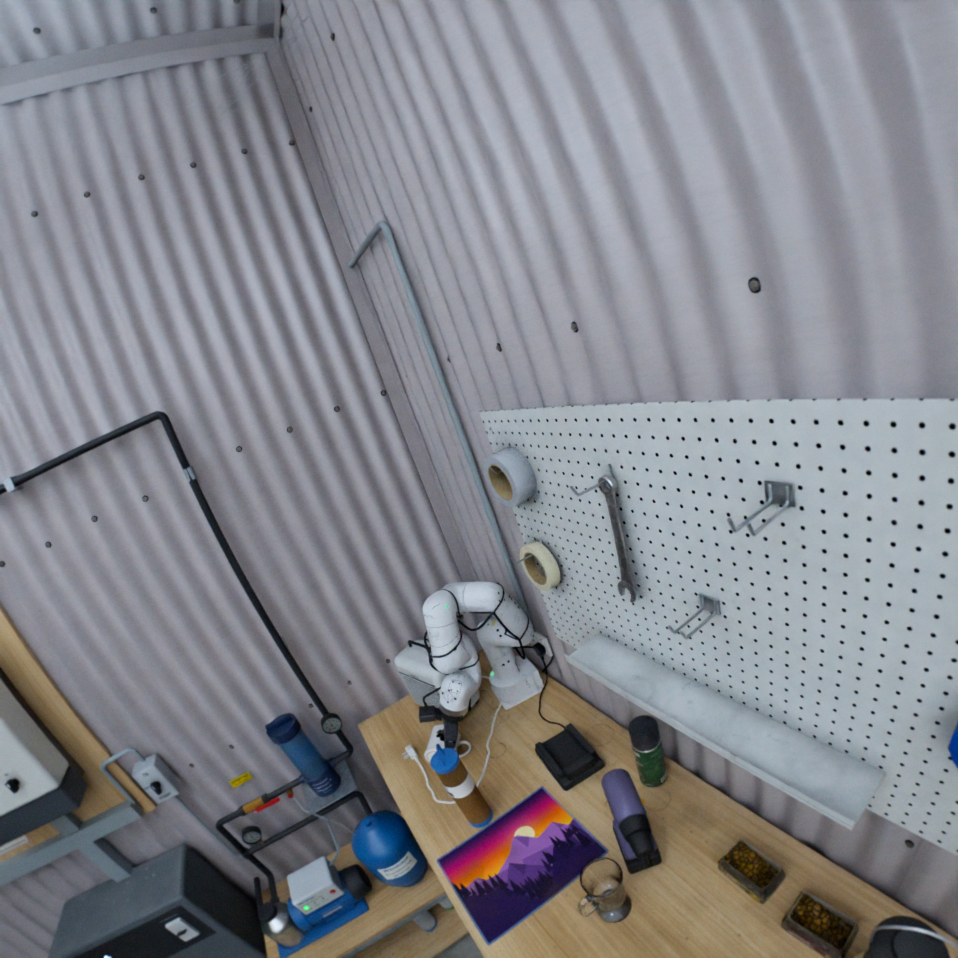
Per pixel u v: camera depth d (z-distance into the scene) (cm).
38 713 94.5
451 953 125.7
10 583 91.8
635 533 71.8
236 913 114.1
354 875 120.0
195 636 118.4
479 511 129.8
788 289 37.9
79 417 98.1
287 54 104.0
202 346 112.2
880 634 40.1
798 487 43.7
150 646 112.7
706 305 48.0
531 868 80.6
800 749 52.8
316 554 134.1
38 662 95.4
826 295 36.2
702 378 52.8
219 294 113.3
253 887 131.2
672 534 64.4
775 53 27.9
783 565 49.2
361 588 142.0
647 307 55.6
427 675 126.2
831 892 54.3
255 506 125.3
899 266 29.4
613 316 60.7
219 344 114.7
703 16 29.7
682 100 37.0
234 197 109.5
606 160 48.8
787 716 56.6
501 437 95.4
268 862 132.8
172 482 112.6
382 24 65.1
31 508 93.6
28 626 95.5
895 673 39.6
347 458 136.9
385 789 153.1
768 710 59.8
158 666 113.5
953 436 28.2
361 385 136.3
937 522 31.6
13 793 79.2
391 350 134.3
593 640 94.3
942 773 36.5
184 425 113.4
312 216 121.4
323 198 121.2
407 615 151.2
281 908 111.1
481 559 147.9
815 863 60.0
